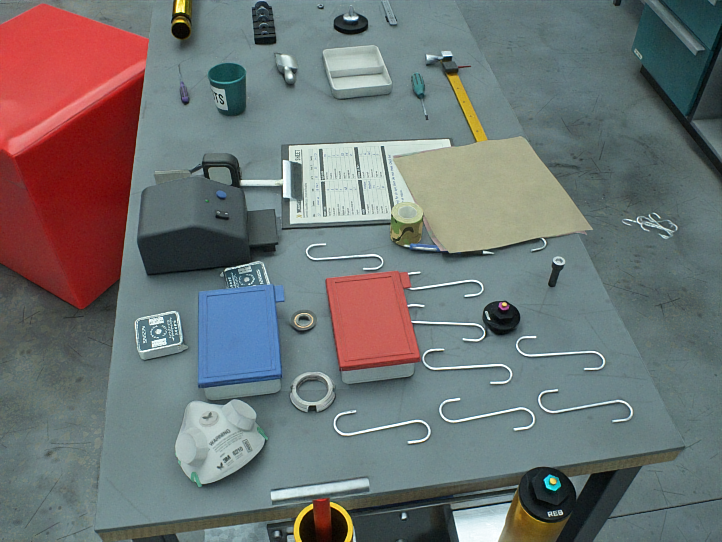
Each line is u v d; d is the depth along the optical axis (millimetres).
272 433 878
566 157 2666
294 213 1151
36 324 2080
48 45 2033
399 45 1541
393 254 1096
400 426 887
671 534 1659
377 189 1195
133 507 808
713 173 2613
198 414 843
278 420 891
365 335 923
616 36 3325
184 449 814
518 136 1313
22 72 1928
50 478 1741
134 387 922
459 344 977
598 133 2776
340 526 658
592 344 979
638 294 2190
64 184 1849
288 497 556
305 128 1323
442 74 1460
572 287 1053
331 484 562
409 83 1434
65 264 1972
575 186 2548
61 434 1828
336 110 1365
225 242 1028
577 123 2821
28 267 2115
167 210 1023
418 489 835
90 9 3461
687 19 2590
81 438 1821
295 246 1106
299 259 1087
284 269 1072
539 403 908
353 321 939
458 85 1421
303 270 1071
